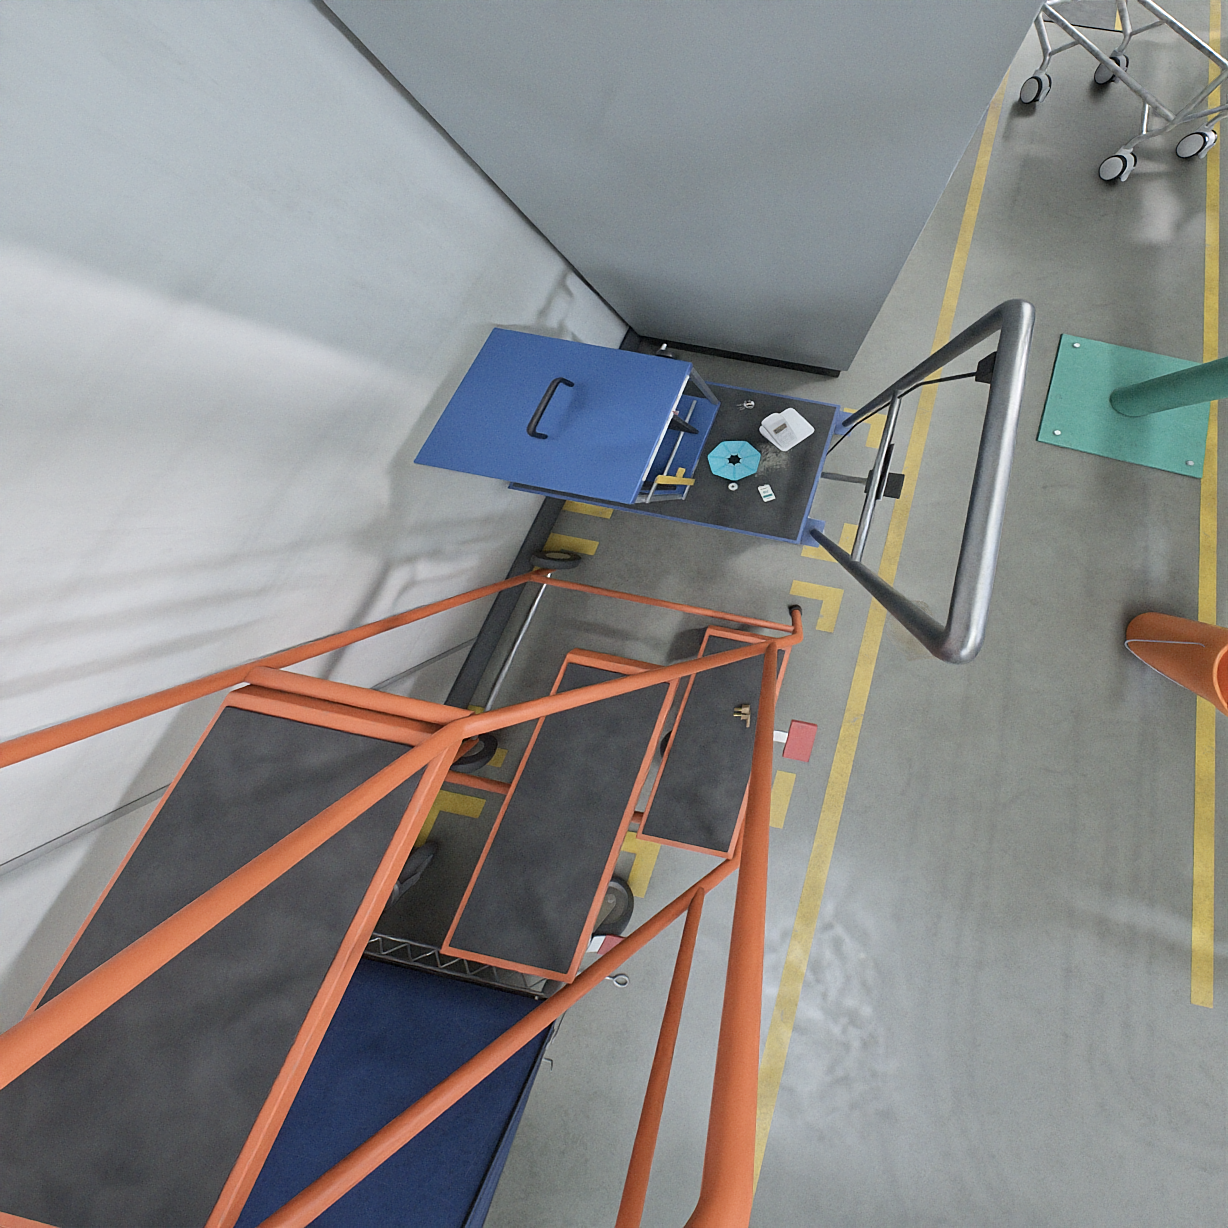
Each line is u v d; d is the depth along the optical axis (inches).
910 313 55.60
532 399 25.58
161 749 19.20
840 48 14.18
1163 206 61.83
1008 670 43.22
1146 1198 32.50
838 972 36.05
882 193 20.37
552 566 41.07
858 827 39.08
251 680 18.16
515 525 40.21
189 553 18.03
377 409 23.94
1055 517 47.97
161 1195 13.51
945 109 15.61
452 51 17.04
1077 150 64.81
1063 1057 34.75
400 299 23.28
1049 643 44.04
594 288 40.67
